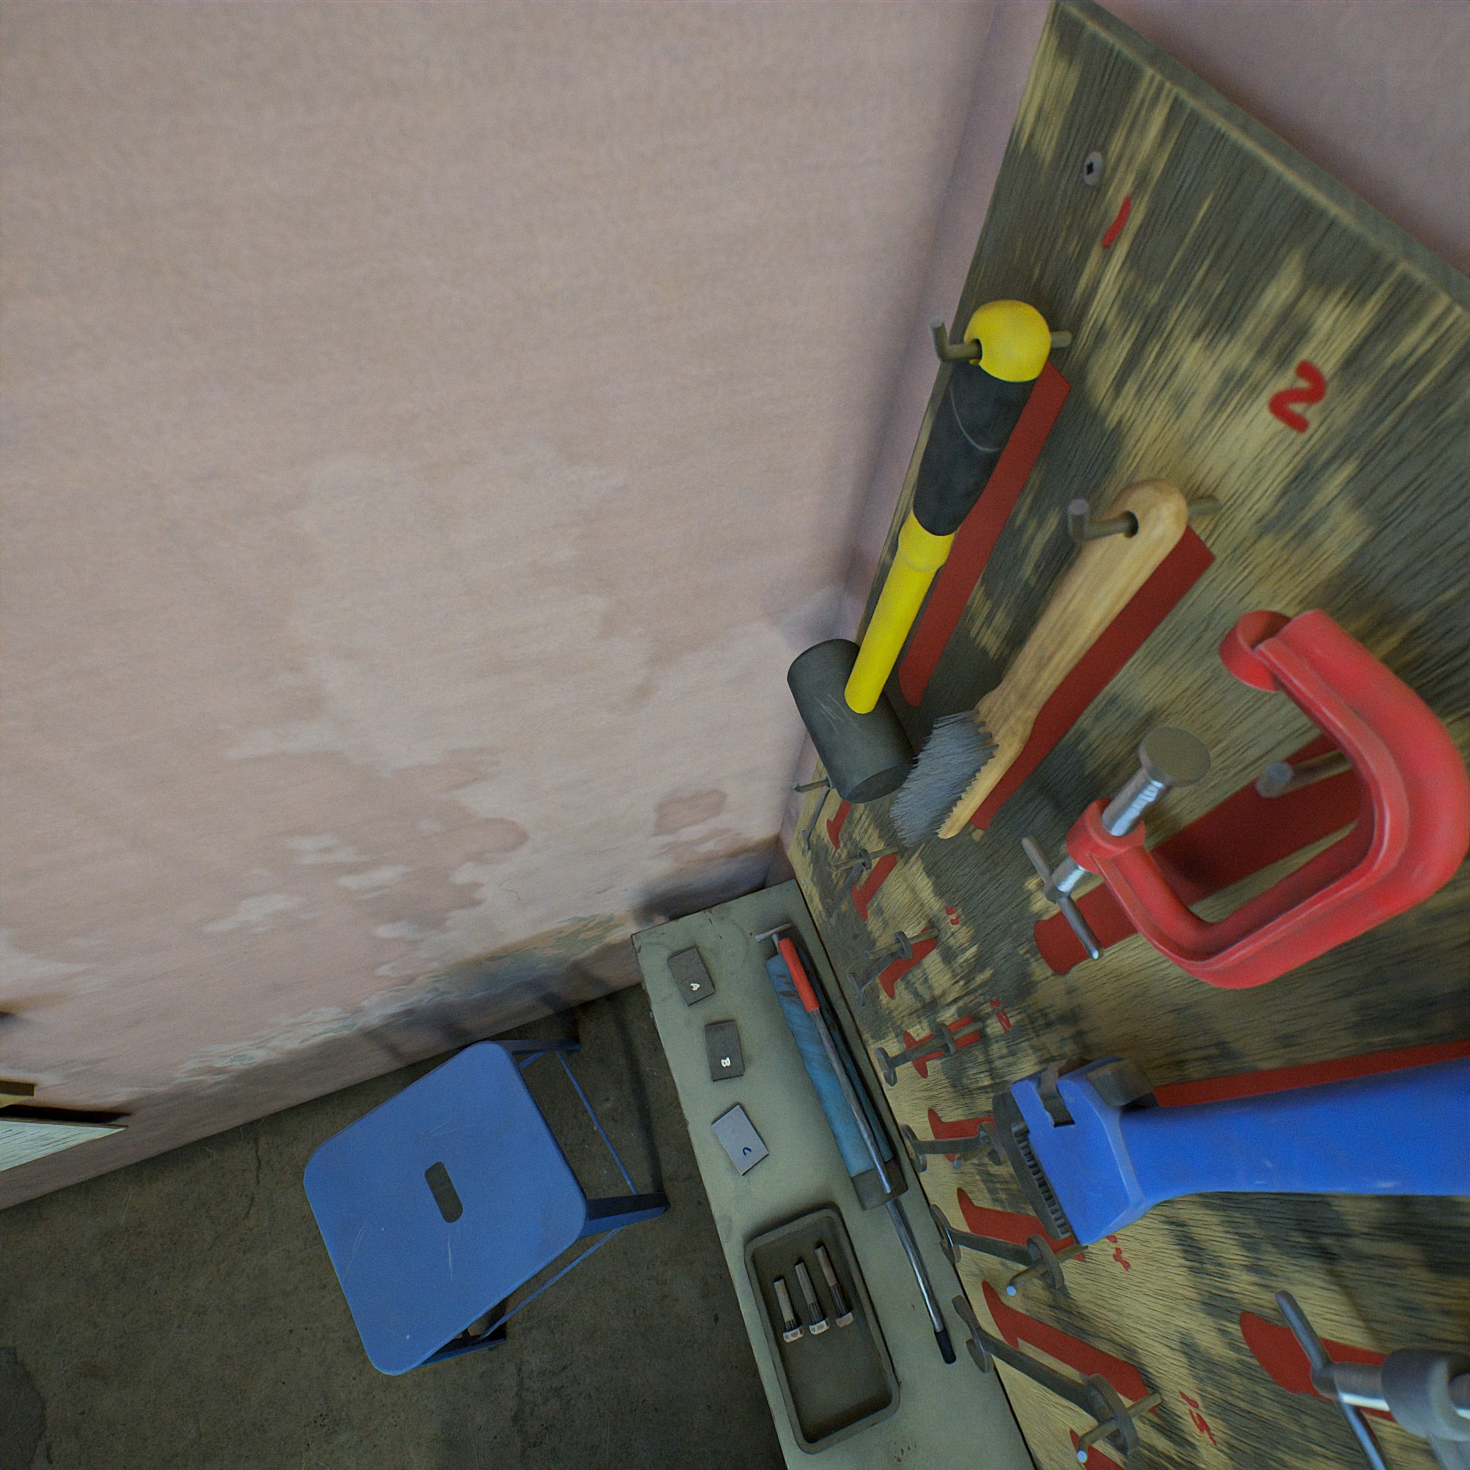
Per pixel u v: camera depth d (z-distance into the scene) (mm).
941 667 461
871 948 749
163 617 440
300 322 335
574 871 997
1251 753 264
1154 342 256
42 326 303
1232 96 244
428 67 278
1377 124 209
